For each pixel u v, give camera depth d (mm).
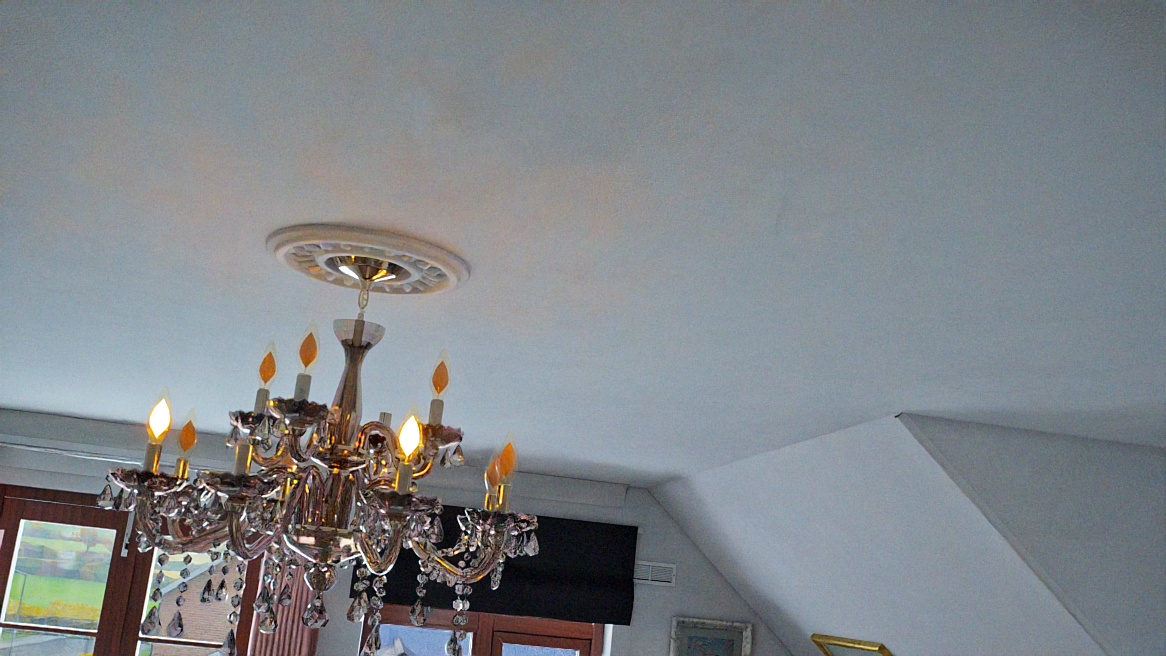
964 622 3058
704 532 4620
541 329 2063
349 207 1473
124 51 1070
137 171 1414
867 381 2226
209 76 1109
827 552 3567
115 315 2333
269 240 1639
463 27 959
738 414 2763
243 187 1435
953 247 1388
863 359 2040
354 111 1160
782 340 1959
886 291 1603
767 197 1284
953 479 2511
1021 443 2564
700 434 3156
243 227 1611
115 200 1543
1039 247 1355
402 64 1041
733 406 2658
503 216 1447
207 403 3578
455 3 920
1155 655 2511
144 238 1721
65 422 4448
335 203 1462
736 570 4630
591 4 900
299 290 1953
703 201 1319
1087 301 1552
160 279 1976
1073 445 2589
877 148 1119
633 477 4494
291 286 1931
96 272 1973
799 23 896
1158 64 898
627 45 962
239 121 1217
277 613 4389
